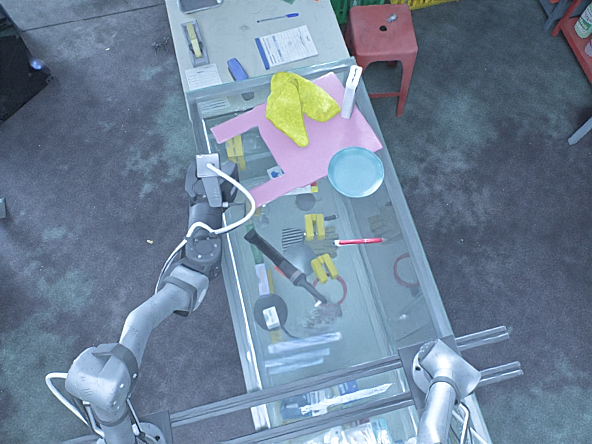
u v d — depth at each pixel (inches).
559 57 101.47
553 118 96.39
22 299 84.00
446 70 100.31
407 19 82.13
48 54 101.77
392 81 99.38
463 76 99.81
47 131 95.42
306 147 51.98
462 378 37.14
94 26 104.28
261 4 68.21
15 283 84.97
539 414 77.60
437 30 103.85
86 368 25.61
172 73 100.08
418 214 89.39
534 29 103.98
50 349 81.11
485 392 78.77
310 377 42.84
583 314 83.08
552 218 89.11
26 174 92.21
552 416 77.50
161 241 87.62
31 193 90.86
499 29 103.96
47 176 92.07
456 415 41.24
